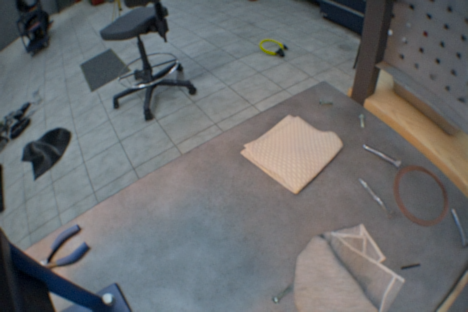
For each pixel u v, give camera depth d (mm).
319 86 562
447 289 266
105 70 2472
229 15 3078
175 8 3499
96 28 3503
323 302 284
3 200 1507
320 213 378
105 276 332
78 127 1942
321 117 500
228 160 450
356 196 389
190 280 329
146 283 327
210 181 427
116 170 1628
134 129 1852
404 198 376
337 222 366
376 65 462
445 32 309
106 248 361
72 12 4930
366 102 533
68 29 3903
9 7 4191
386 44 447
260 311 298
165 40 1648
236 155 456
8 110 2374
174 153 1680
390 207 370
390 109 507
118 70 2424
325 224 366
